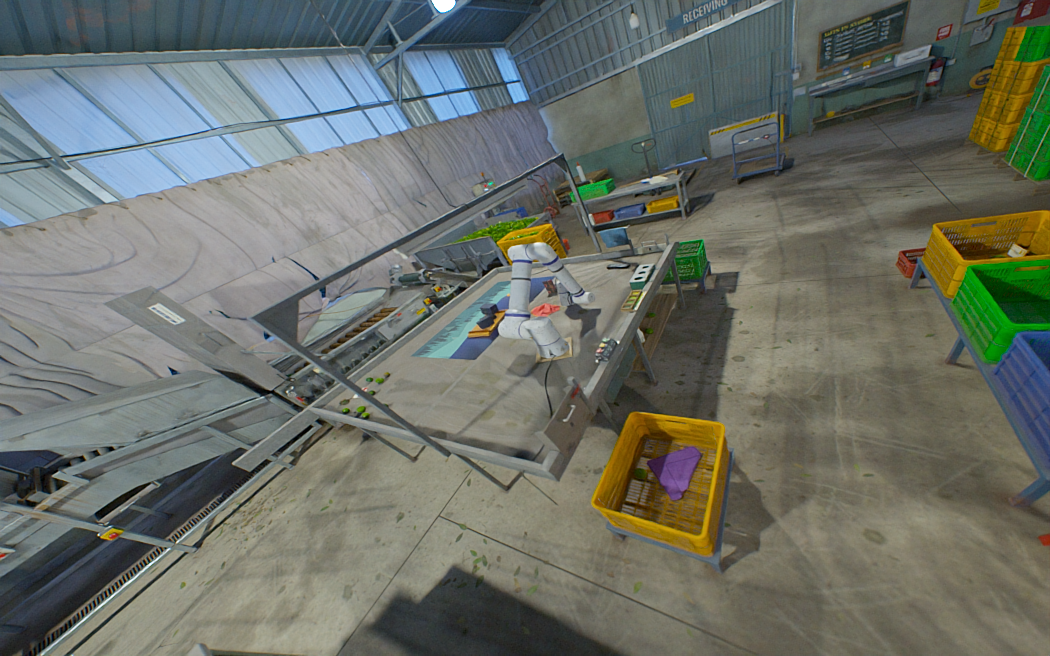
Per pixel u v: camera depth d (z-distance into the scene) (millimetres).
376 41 5041
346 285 4988
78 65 3125
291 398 3086
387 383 2534
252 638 1889
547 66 7983
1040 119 2851
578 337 2203
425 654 1558
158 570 2574
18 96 2923
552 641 1446
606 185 5242
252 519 2704
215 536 2682
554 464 1379
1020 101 3199
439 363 2529
